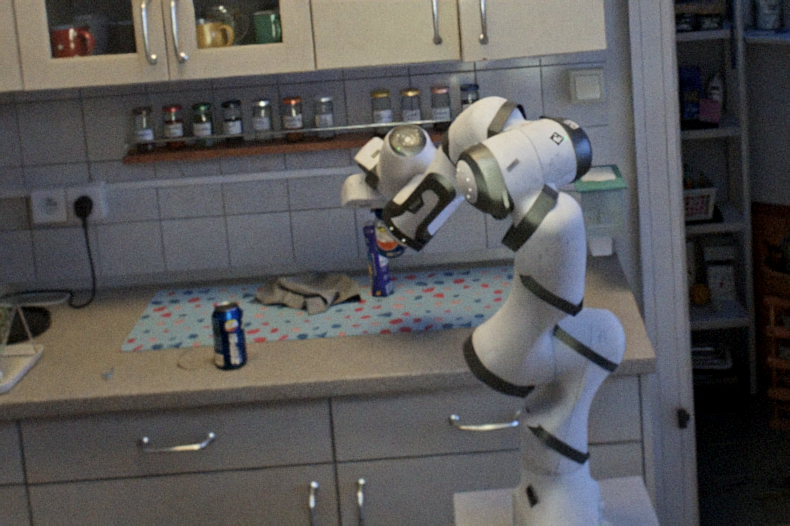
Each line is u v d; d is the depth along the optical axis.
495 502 2.194
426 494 2.441
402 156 2.231
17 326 2.717
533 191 1.886
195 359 2.516
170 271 2.966
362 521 2.399
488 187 1.860
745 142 3.973
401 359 2.448
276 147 2.847
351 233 2.959
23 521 2.437
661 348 2.997
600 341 1.989
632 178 2.957
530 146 1.893
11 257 2.956
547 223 1.854
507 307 1.972
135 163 2.928
